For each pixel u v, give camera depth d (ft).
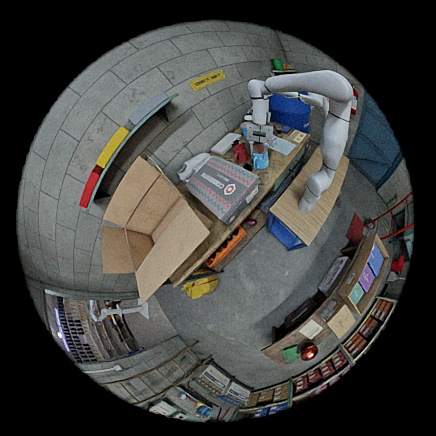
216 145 2.728
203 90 1.483
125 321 6.291
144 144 1.744
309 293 2.807
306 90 0.311
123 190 1.688
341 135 0.403
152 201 2.244
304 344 1.285
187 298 4.767
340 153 0.557
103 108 0.626
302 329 1.613
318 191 1.165
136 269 1.595
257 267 4.036
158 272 1.196
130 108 1.015
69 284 1.389
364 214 2.170
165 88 1.078
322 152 0.758
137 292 4.834
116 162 1.559
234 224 1.963
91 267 2.171
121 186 1.621
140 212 2.187
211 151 2.831
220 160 1.966
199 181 2.009
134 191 1.852
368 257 0.927
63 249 1.135
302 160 2.570
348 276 1.419
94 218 1.765
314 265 3.074
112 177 1.674
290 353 1.307
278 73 1.278
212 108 1.970
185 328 4.238
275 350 1.636
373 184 1.747
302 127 2.160
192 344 3.448
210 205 1.747
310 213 1.904
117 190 1.603
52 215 0.679
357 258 1.397
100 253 2.299
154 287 1.133
